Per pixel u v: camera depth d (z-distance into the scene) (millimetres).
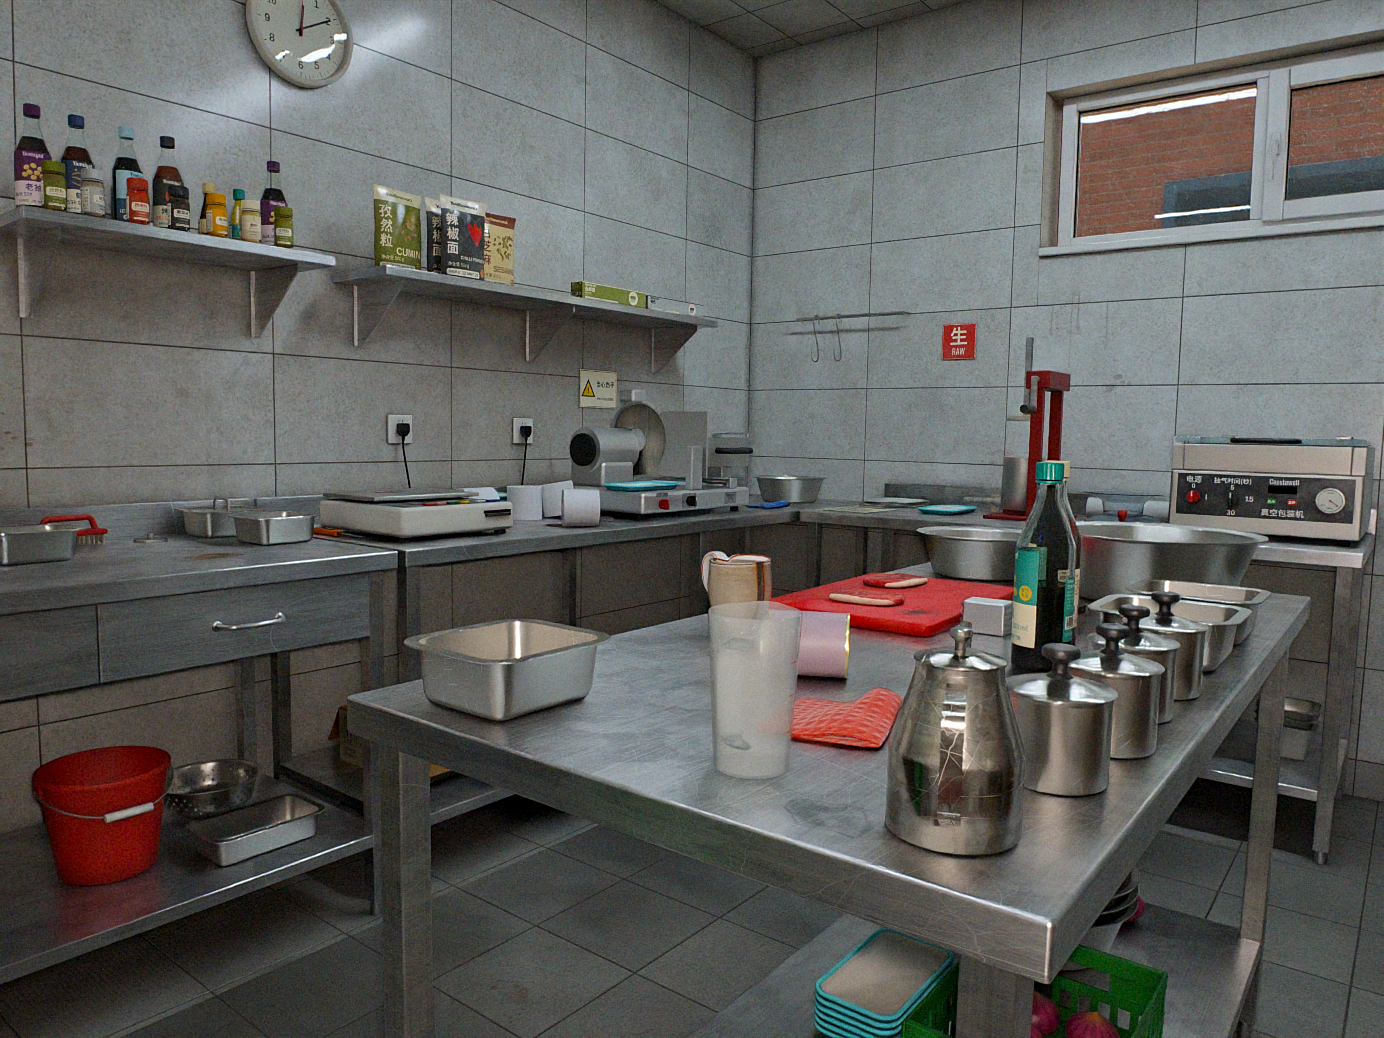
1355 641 2944
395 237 2658
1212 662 1136
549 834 2667
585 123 3457
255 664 2614
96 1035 1733
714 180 4077
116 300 2273
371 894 2188
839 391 4098
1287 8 3014
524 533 2544
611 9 3518
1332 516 2557
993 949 570
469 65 3035
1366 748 3004
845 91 3994
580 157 3448
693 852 710
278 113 2554
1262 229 3080
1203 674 1136
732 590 1279
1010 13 3554
